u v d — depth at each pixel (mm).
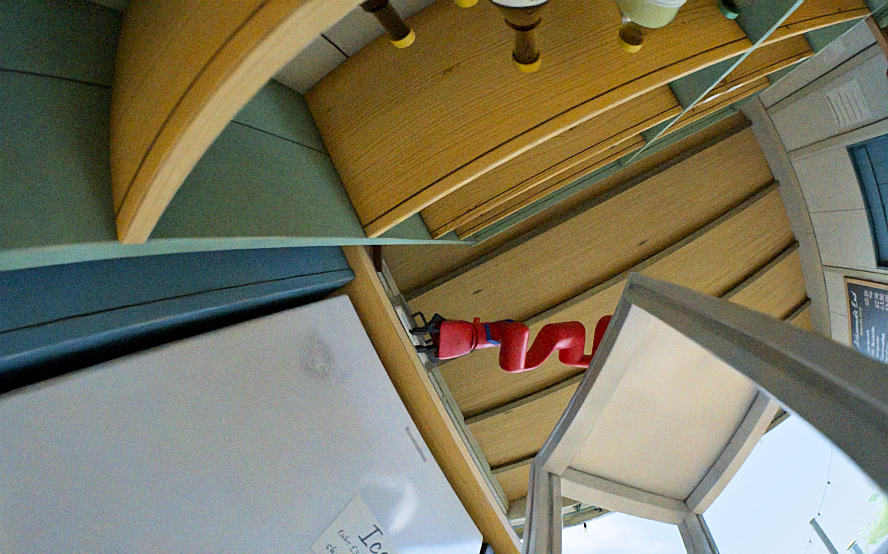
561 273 1793
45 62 78
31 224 83
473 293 1952
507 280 1887
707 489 340
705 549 257
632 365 403
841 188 658
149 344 242
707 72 392
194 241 208
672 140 1074
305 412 325
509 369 835
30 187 83
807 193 969
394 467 404
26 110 72
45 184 94
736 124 1307
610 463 425
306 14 89
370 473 360
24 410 79
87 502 94
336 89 469
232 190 263
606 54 334
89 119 128
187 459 184
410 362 520
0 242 61
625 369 373
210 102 104
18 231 74
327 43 402
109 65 144
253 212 281
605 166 1201
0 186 60
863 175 469
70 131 112
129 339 197
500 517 516
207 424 217
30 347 94
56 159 102
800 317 1263
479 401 2013
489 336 852
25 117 72
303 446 298
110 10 135
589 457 436
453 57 404
